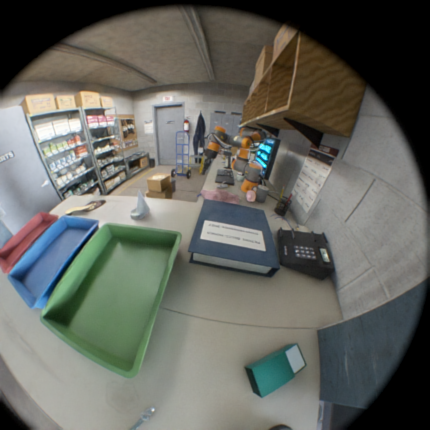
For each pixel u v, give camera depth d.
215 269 0.377
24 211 0.924
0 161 0.466
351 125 0.176
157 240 0.421
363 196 0.215
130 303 0.299
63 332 0.191
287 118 0.371
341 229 0.320
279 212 0.702
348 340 0.133
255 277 0.358
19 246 0.407
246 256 0.342
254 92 0.699
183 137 3.379
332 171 0.347
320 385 0.135
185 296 0.322
